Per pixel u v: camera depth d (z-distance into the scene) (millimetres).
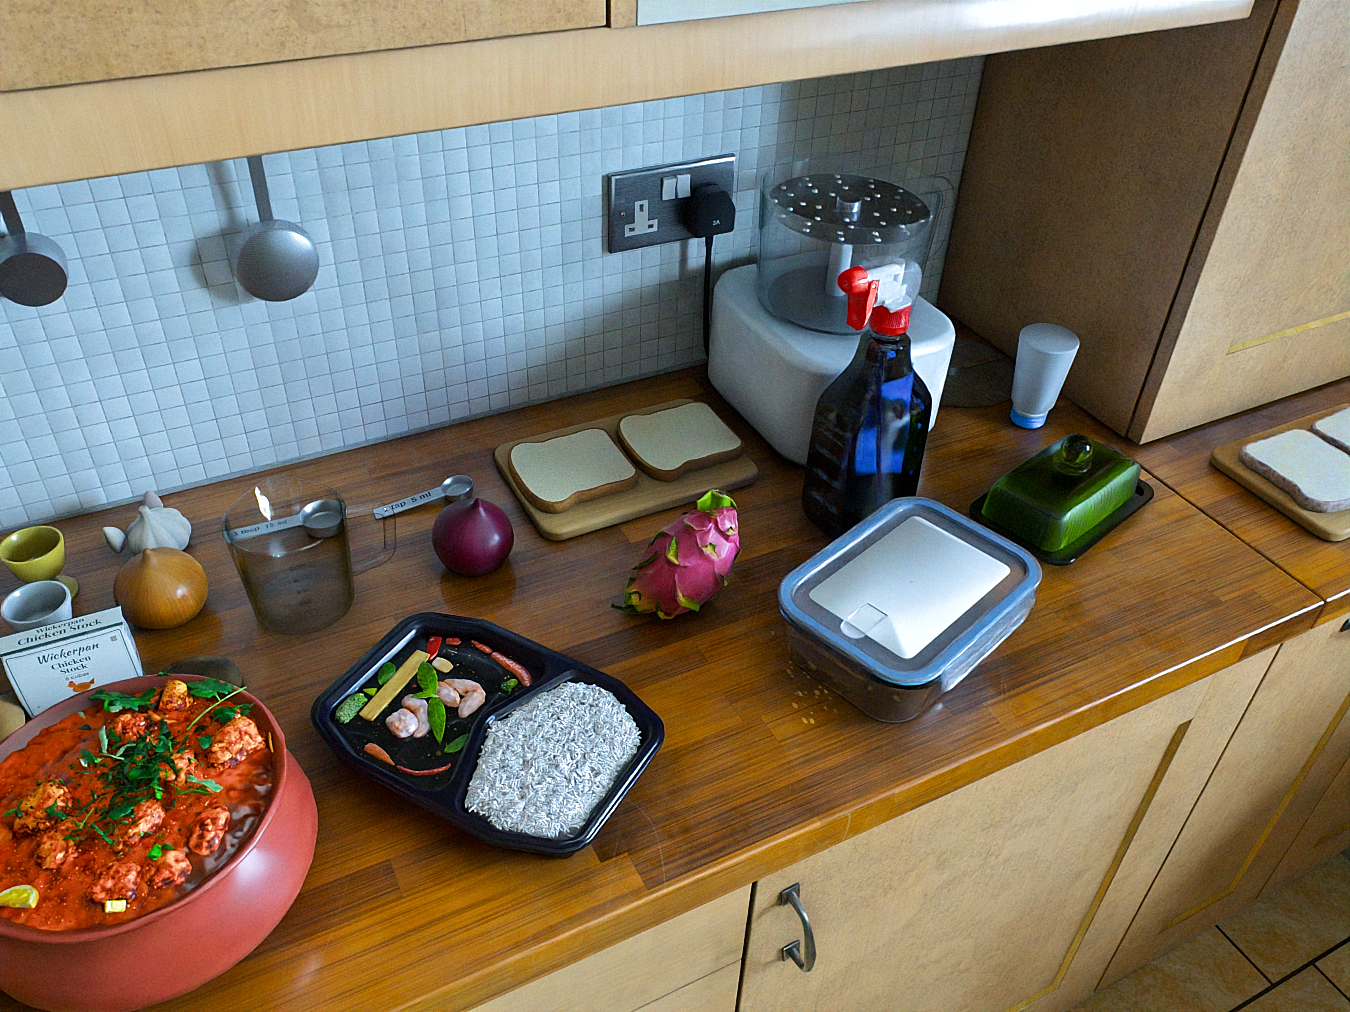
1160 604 1005
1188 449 1201
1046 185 1215
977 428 1221
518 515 1077
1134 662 946
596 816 762
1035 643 960
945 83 1241
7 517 1027
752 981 953
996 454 1183
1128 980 1678
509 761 796
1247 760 1228
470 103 668
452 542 971
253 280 967
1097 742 1001
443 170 1029
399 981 704
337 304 1057
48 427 997
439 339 1131
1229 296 1113
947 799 923
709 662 931
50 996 628
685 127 1120
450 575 1006
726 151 1159
